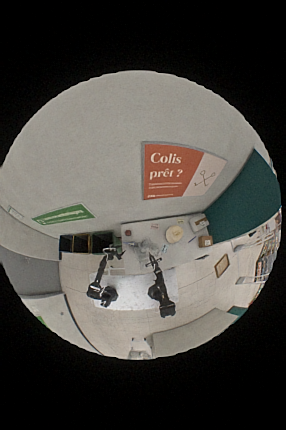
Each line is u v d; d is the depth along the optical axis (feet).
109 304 1.826
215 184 1.647
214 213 2.548
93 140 0.697
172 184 1.631
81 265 4.733
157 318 2.780
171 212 2.959
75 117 0.313
